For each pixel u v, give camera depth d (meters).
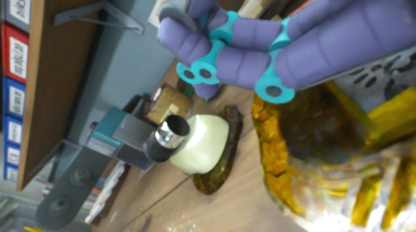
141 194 0.442
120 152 0.525
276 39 0.075
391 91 0.069
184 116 0.446
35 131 0.569
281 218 0.119
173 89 0.454
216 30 0.082
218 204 0.179
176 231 0.219
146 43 0.564
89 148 0.433
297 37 0.070
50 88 0.499
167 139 0.198
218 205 0.178
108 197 0.730
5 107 0.490
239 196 0.161
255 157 0.170
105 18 0.528
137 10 0.508
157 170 0.432
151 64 0.606
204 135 0.203
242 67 0.070
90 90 0.692
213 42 0.077
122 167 0.740
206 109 0.361
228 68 0.072
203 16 0.074
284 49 0.063
